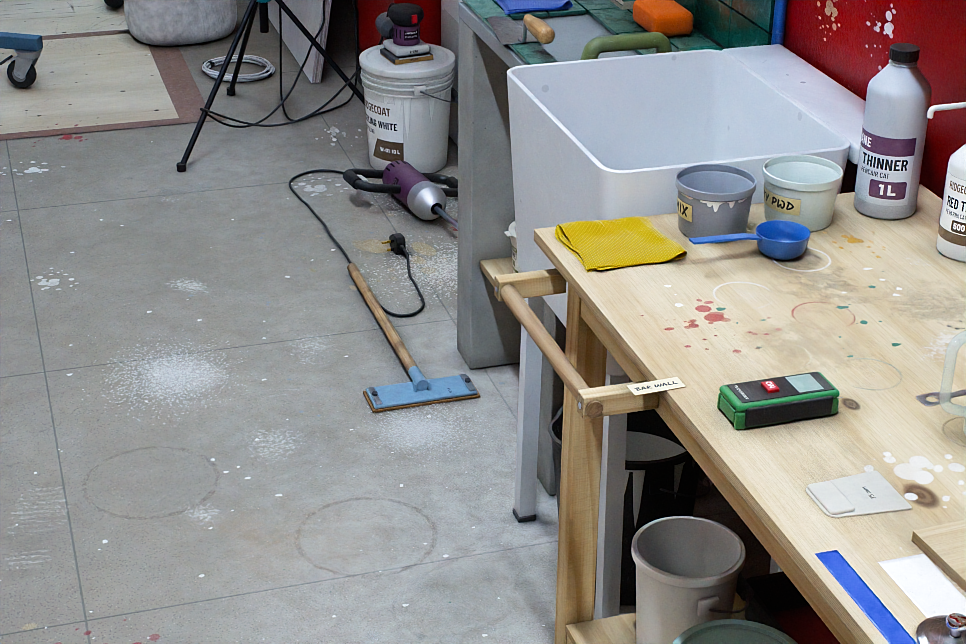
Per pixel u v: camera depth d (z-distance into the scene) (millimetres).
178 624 2837
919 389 1942
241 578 2955
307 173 4613
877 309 2123
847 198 2442
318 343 3739
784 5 2860
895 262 2249
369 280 4028
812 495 1736
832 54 2744
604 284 2177
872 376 1968
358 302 3922
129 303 3902
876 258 2259
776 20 2873
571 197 2523
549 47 3112
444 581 2955
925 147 2509
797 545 1659
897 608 1571
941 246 2265
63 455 3309
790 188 2297
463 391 3525
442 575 2971
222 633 2817
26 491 3193
